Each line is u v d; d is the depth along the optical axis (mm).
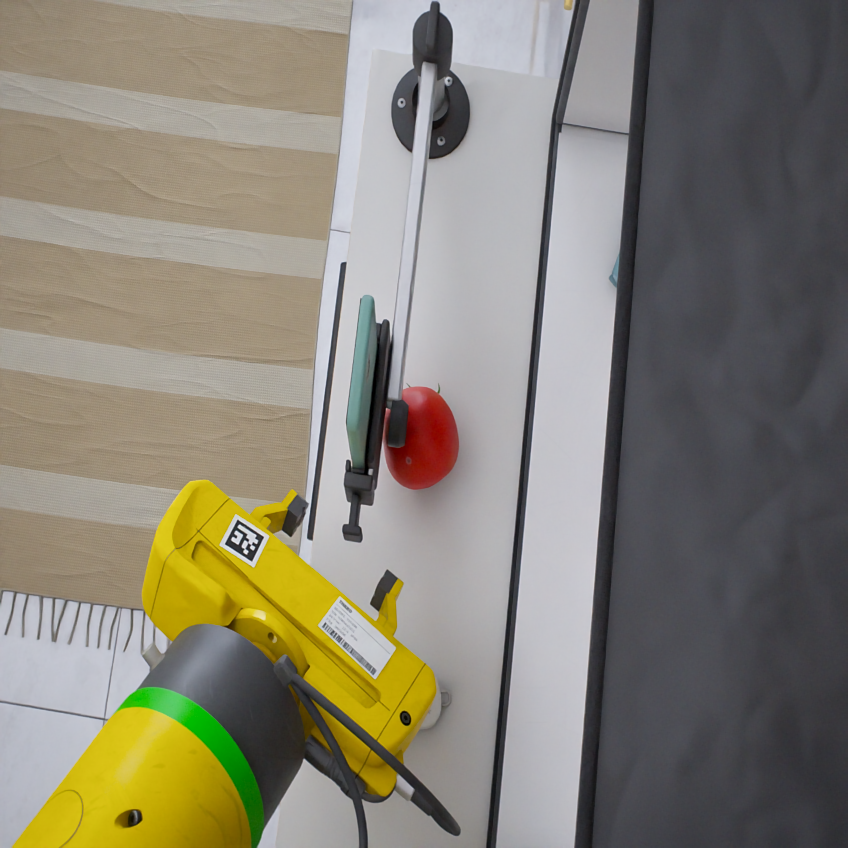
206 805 651
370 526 966
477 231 1016
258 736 692
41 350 1794
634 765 444
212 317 1809
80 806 627
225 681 695
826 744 447
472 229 1016
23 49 1887
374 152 1028
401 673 786
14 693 1703
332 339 1079
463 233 1016
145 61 1887
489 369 993
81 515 1747
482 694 942
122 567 1734
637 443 467
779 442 468
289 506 844
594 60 934
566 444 972
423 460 915
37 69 1881
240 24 1901
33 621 1723
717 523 462
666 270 481
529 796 919
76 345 1796
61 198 1841
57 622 1719
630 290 477
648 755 445
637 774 443
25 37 1891
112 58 1887
